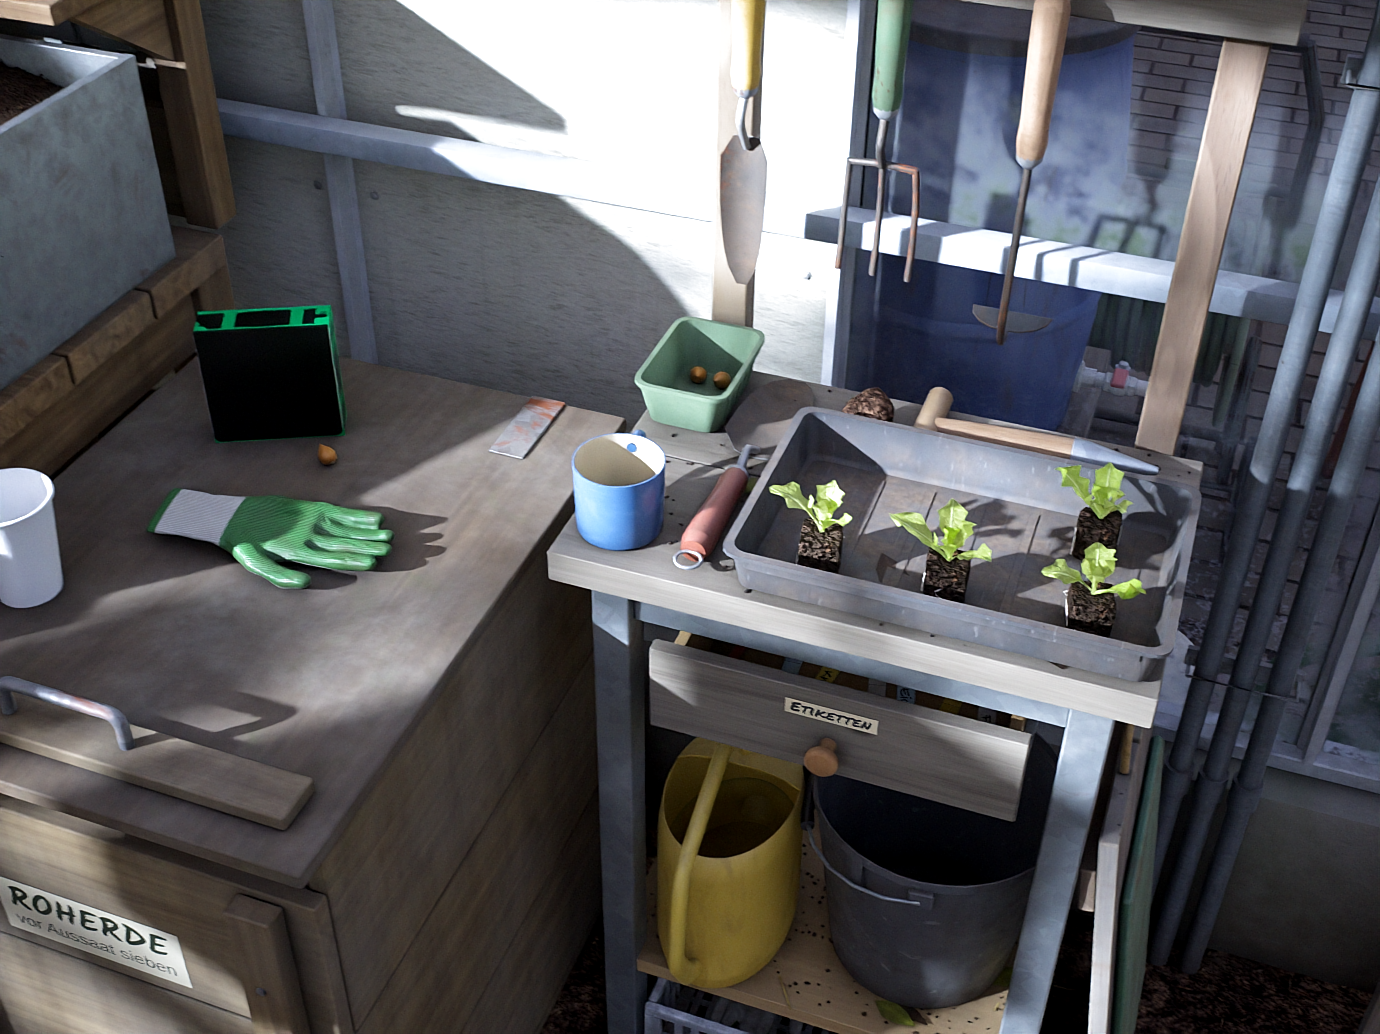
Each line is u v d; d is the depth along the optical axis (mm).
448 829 1540
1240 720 1829
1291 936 2063
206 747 1338
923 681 1467
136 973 1473
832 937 1877
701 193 1747
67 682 1423
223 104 1923
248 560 1530
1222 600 1738
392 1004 1503
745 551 1450
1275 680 1777
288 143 1900
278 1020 1377
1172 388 1575
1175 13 1349
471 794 1578
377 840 1387
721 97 1563
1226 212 1454
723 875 1711
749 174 1554
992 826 1899
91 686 1419
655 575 1457
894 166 1488
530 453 1709
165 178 1887
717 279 1686
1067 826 1495
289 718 1390
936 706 1595
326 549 1554
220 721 1386
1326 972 2079
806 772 2202
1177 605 1355
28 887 1448
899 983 1788
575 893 1996
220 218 1890
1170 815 1945
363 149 1867
